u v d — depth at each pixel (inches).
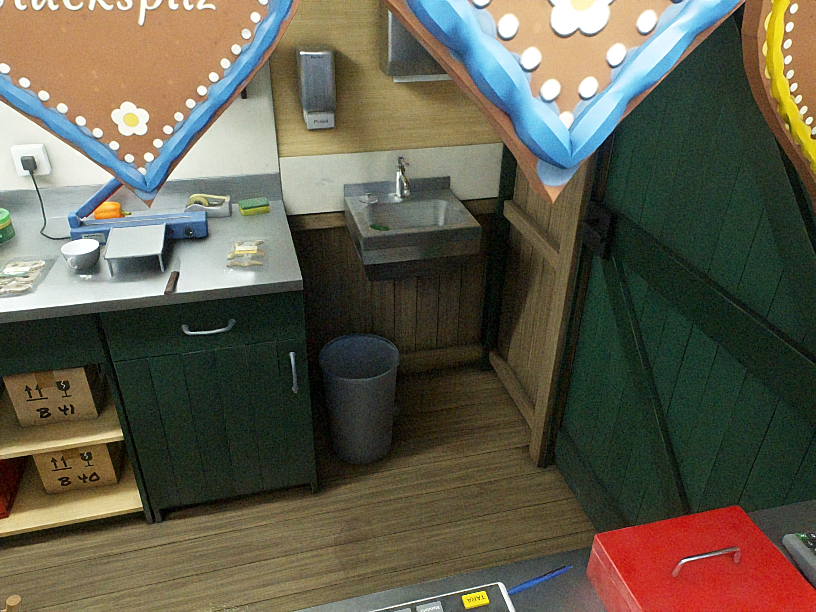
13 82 12.51
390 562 82.15
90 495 86.37
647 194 66.60
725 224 56.42
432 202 92.79
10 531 81.50
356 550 83.59
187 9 12.60
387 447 97.76
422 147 92.46
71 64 12.59
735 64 52.19
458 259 88.65
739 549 36.54
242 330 74.30
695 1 5.87
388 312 107.12
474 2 5.48
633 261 68.75
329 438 100.97
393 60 80.33
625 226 69.42
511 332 106.62
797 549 41.25
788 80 16.78
